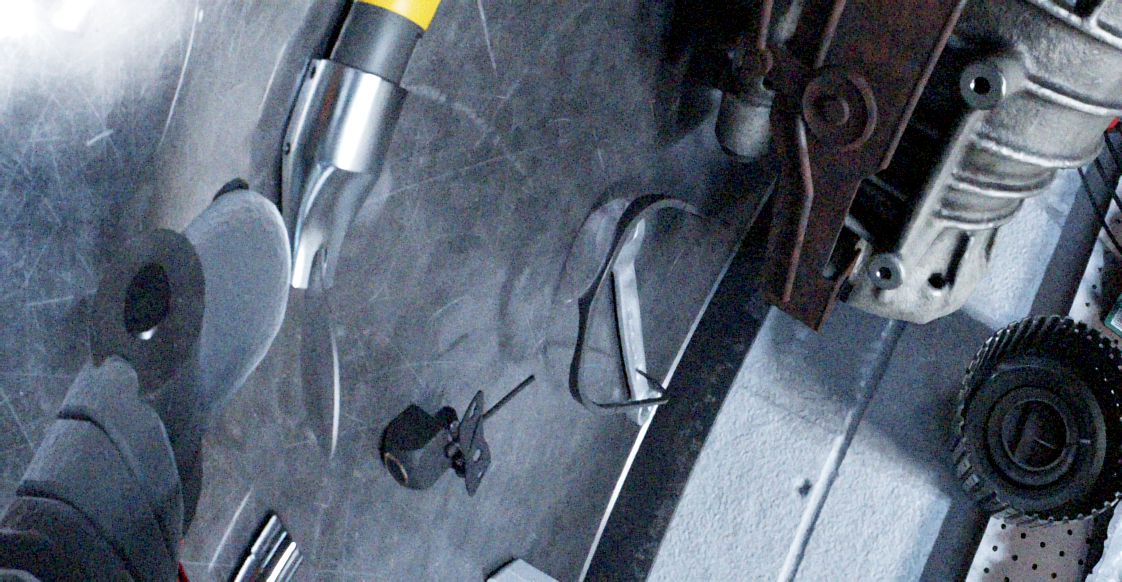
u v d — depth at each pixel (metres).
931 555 0.700
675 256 0.545
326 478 0.194
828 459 0.691
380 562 0.254
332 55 0.105
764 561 0.656
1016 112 0.382
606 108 0.337
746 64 0.303
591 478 0.544
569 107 0.300
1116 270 0.778
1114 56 0.365
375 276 0.198
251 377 0.126
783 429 0.684
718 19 0.411
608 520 0.610
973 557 0.684
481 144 0.240
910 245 0.438
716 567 0.643
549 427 0.432
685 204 0.421
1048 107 0.385
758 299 0.688
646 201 0.383
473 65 0.207
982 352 0.614
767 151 0.445
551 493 0.470
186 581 0.057
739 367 0.672
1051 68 0.359
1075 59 0.356
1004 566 0.686
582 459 0.511
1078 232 0.809
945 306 0.568
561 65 0.273
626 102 0.355
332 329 0.135
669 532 0.636
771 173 0.692
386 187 0.185
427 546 0.304
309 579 0.187
